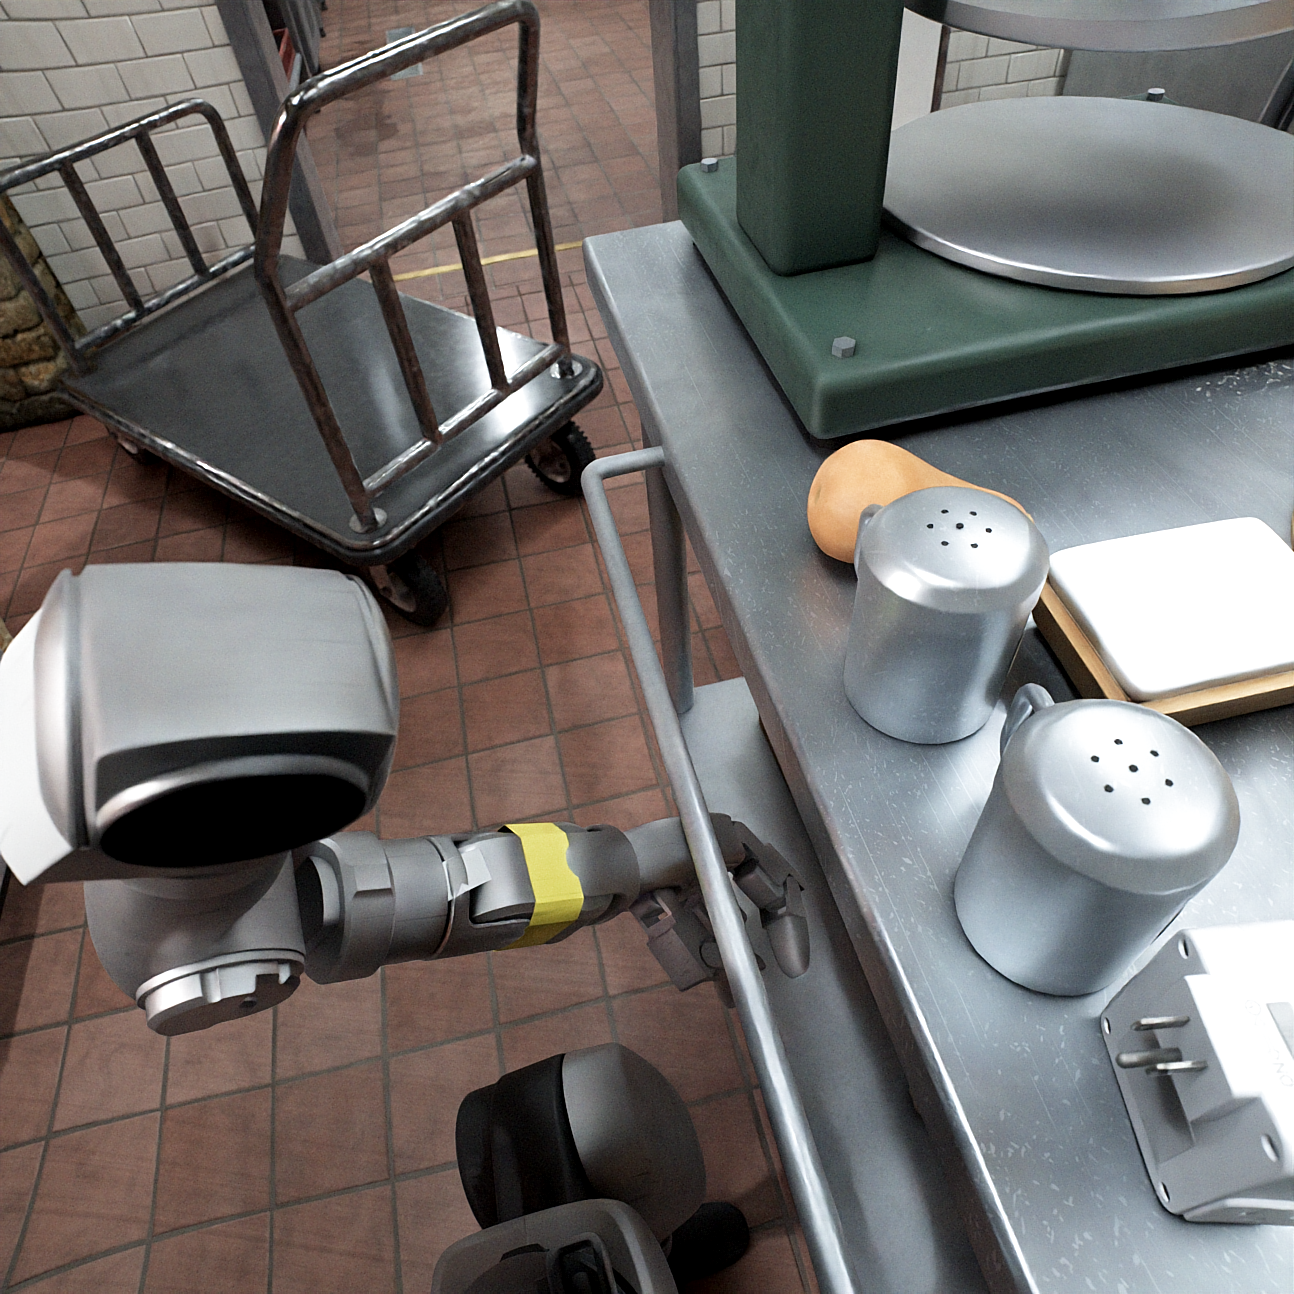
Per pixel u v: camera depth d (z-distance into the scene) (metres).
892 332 0.538
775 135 0.530
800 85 0.502
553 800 1.454
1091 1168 0.299
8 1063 1.244
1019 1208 0.294
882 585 0.358
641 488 1.959
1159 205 0.590
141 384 1.868
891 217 0.614
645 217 2.830
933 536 0.357
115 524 2.031
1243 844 0.371
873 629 0.381
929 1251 0.814
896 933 0.360
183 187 2.208
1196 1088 0.251
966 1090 0.320
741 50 0.550
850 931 0.396
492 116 3.561
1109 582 0.428
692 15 2.165
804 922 0.543
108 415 1.820
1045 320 0.533
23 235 2.178
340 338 1.916
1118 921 0.284
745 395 0.612
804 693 0.441
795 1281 1.009
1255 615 0.420
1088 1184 0.296
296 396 1.780
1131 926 0.287
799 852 1.088
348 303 2.016
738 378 0.626
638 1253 0.410
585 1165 0.488
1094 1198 0.294
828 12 0.476
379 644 0.221
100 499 2.101
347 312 1.989
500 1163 0.483
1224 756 0.399
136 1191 1.124
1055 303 0.545
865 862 0.380
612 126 3.371
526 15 1.191
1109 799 0.276
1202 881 0.267
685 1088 1.158
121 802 0.180
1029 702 0.350
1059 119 0.697
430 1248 1.061
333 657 0.201
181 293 2.021
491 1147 0.494
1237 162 0.623
